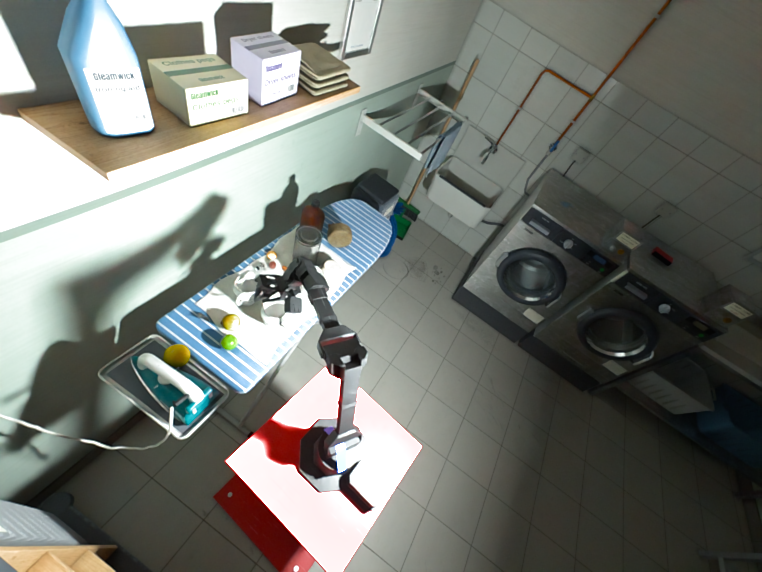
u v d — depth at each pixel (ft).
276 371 5.537
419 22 5.192
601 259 6.541
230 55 2.841
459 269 10.010
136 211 2.986
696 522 7.845
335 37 3.790
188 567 4.647
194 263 4.109
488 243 10.028
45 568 2.647
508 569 5.949
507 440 7.356
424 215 10.550
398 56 5.269
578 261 6.804
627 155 7.153
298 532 2.962
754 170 6.423
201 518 4.954
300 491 3.134
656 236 7.782
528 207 6.858
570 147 7.558
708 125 6.365
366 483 3.199
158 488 4.983
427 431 6.854
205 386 3.158
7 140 2.023
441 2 5.415
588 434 8.198
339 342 2.718
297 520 3.006
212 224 3.948
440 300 9.038
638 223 7.799
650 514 7.546
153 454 5.178
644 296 6.459
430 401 7.258
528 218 6.770
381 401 6.884
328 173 5.685
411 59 5.713
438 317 8.677
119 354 3.985
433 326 8.454
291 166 4.608
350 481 3.162
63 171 2.342
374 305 8.199
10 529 2.698
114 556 4.099
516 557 6.101
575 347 8.106
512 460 7.129
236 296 3.741
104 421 4.599
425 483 6.271
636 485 7.845
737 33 5.628
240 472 3.062
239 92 2.498
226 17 2.631
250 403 6.027
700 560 7.346
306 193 5.457
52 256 2.633
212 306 3.797
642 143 6.923
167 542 4.711
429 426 6.929
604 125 7.042
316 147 4.855
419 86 6.709
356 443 3.102
